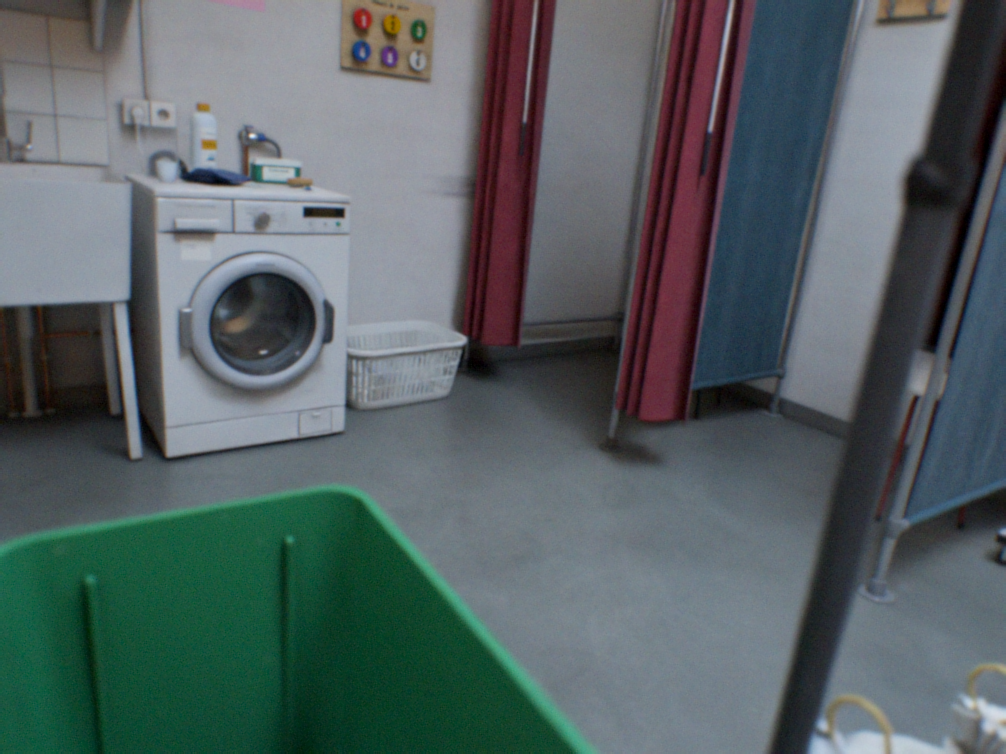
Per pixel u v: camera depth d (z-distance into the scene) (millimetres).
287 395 2503
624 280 4030
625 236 3997
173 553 779
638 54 3681
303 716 922
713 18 2143
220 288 2228
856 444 487
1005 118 1608
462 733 660
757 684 1586
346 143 2982
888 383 468
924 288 449
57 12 2334
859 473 488
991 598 2005
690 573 1988
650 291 2423
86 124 2459
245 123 2744
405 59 3000
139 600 773
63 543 719
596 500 2355
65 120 2423
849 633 1793
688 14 2230
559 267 3801
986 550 2268
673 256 2340
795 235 3061
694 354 2487
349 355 2828
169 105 2551
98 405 2733
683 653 1663
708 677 1593
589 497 2371
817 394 3187
